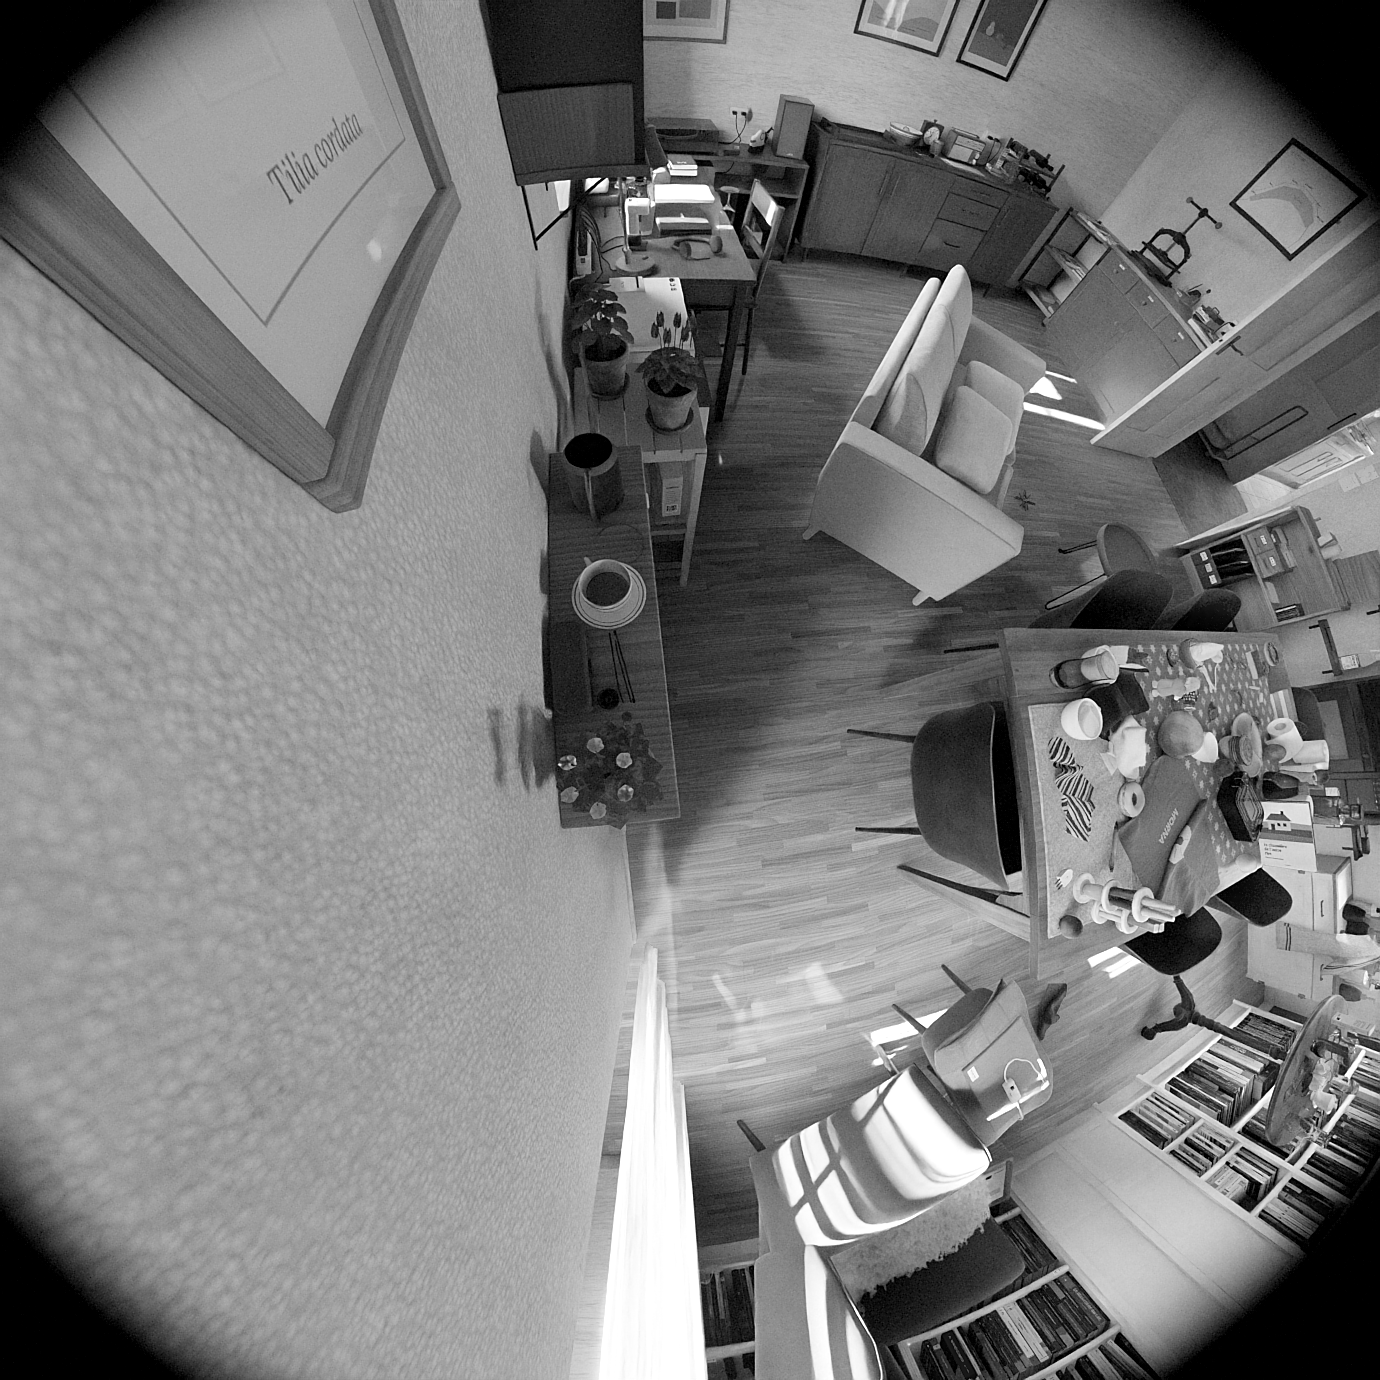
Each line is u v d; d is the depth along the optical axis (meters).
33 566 0.053
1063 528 1.819
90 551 0.068
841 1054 1.244
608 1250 0.738
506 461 0.492
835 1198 0.711
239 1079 0.083
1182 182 1.021
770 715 1.524
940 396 1.049
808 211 1.859
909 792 1.478
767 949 1.336
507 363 0.492
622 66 0.328
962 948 1.343
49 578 0.057
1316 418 1.327
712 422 1.823
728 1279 0.887
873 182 1.602
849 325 2.081
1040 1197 0.836
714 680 1.544
